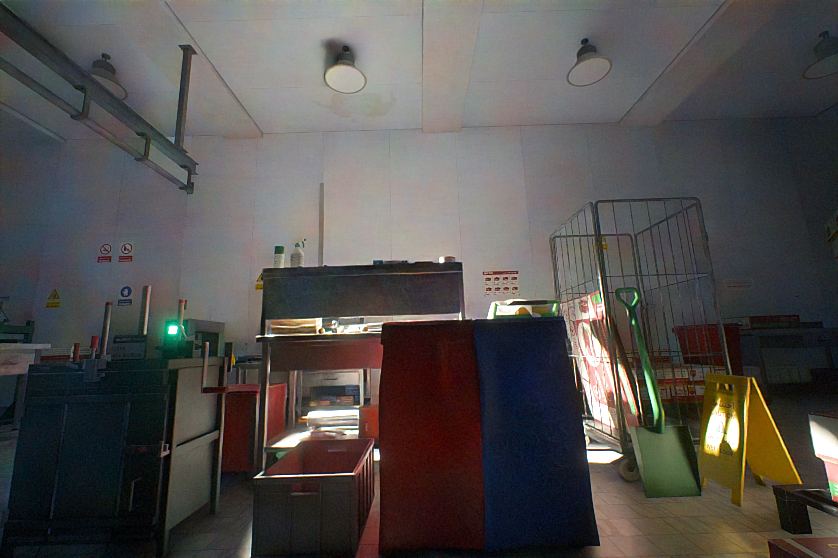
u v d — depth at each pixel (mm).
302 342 2377
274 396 2678
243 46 4082
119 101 3013
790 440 2826
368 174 5589
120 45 4016
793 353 5070
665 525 1600
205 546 1550
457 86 4702
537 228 5419
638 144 5662
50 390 1571
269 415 2580
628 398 2244
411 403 1557
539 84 4834
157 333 5158
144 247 5391
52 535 1474
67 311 5221
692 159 5612
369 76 4594
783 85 5006
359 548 1495
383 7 3669
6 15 2206
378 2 3614
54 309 5227
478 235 5403
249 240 5404
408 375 1567
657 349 4605
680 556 1369
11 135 5424
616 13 3821
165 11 3546
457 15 3691
